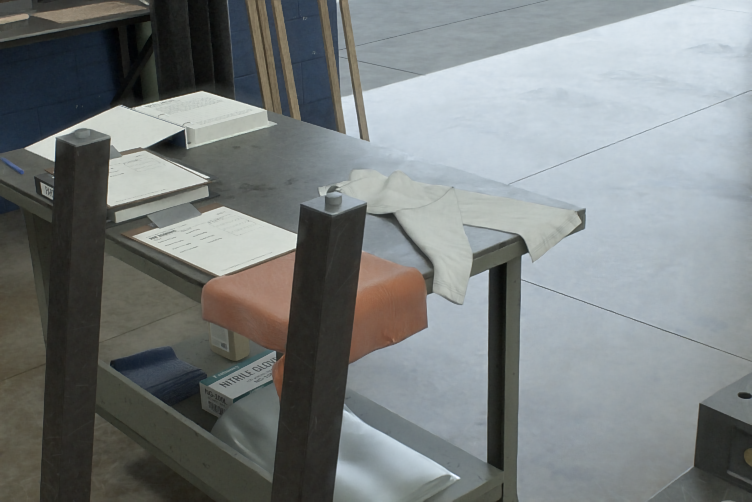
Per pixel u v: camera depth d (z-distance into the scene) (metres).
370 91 6.382
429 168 2.508
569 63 6.845
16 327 3.751
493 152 5.307
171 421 2.458
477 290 3.912
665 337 3.552
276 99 4.855
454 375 3.369
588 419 3.121
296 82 5.341
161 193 2.280
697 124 5.621
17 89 4.646
